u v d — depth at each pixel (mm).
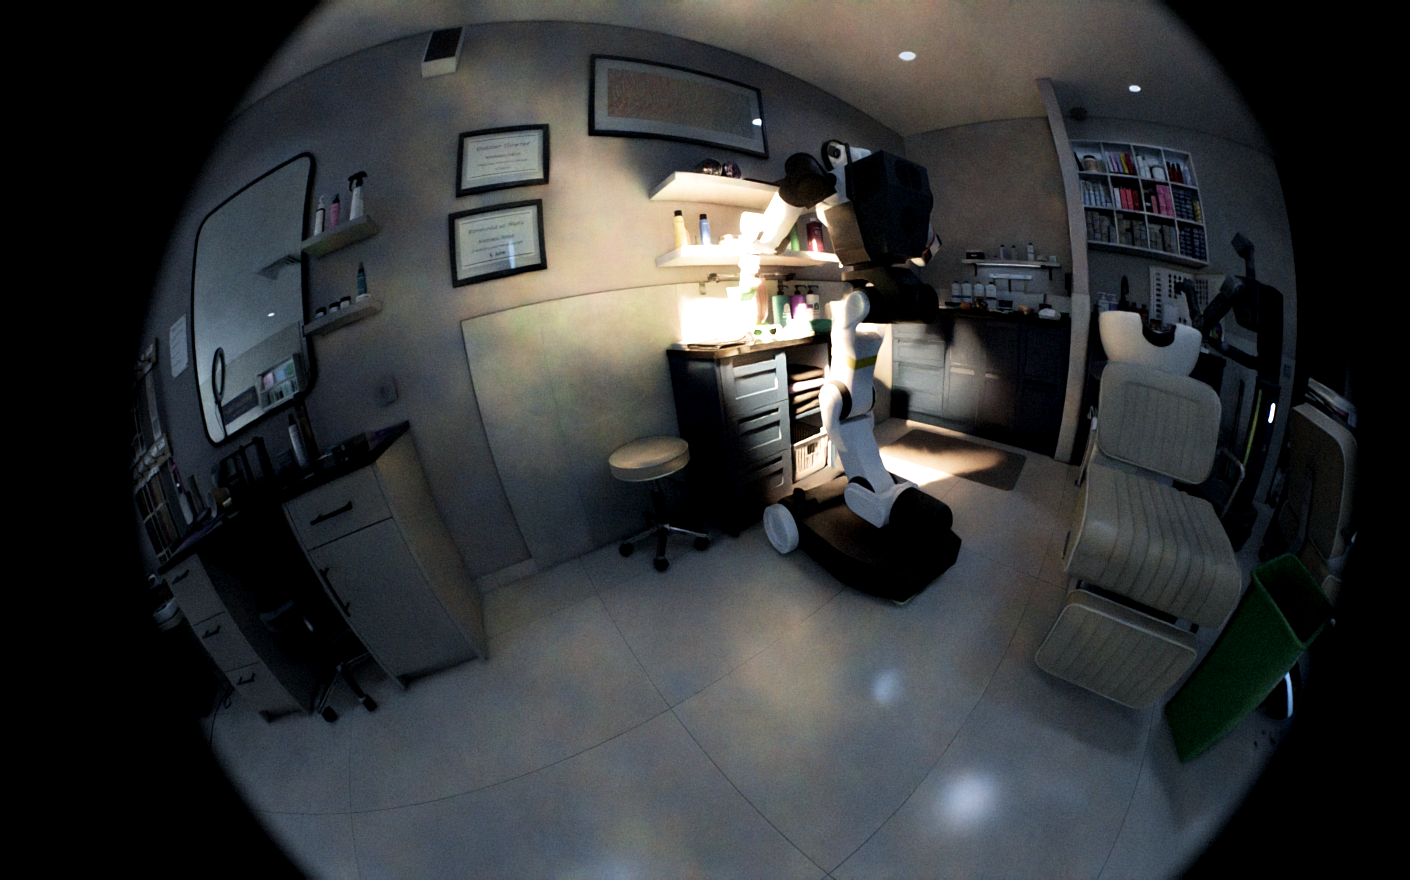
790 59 1259
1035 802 328
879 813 456
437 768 457
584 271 1212
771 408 1465
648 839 433
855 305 969
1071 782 320
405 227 713
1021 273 1996
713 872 363
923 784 494
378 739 440
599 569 1382
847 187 779
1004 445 2089
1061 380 1626
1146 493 558
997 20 507
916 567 989
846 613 1066
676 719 758
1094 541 518
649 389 1513
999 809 359
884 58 1142
